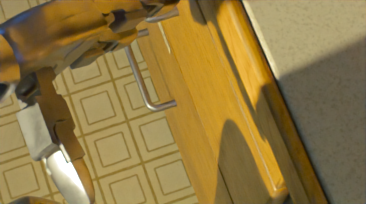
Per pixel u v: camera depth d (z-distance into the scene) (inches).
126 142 51.37
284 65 15.08
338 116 14.73
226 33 16.43
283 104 14.87
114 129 51.67
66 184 20.21
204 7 25.55
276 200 25.78
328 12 15.48
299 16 15.44
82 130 51.63
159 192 50.25
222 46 24.81
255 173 26.39
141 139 51.46
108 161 50.92
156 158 51.02
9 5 54.71
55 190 50.22
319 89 14.92
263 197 26.40
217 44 25.48
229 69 24.93
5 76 19.26
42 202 23.01
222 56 25.33
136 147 51.26
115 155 51.06
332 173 14.35
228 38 16.40
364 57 15.15
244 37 15.33
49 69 21.17
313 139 14.57
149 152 51.16
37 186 50.30
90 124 51.77
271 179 24.49
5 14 54.47
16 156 50.97
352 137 14.59
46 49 20.29
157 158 51.02
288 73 15.02
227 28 16.18
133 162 50.91
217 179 35.43
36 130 20.29
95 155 51.05
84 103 52.28
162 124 51.83
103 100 52.36
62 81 52.80
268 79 15.02
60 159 20.13
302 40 15.26
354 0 15.58
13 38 19.96
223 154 31.53
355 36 15.31
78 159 20.22
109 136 51.50
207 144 34.88
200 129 35.46
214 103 29.67
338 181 14.30
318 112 14.76
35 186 50.30
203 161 38.00
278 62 15.10
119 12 22.55
